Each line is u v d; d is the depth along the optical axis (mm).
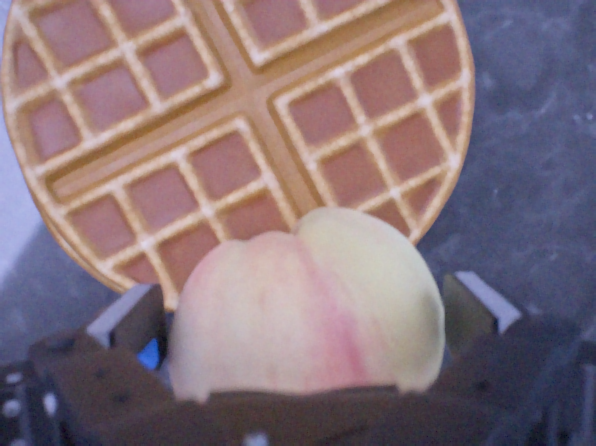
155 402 68
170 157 188
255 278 128
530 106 278
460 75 198
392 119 195
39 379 89
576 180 284
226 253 144
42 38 181
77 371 77
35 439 97
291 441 68
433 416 57
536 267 285
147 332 130
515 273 284
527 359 76
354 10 191
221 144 191
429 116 197
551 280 287
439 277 280
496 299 118
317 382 117
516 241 283
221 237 192
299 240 138
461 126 198
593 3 277
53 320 260
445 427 55
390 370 127
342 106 194
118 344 110
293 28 191
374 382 123
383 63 194
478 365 74
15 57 180
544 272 286
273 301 123
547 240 285
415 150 199
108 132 185
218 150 191
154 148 191
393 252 144
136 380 74
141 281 192
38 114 184
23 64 181
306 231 142
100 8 181
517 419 61
